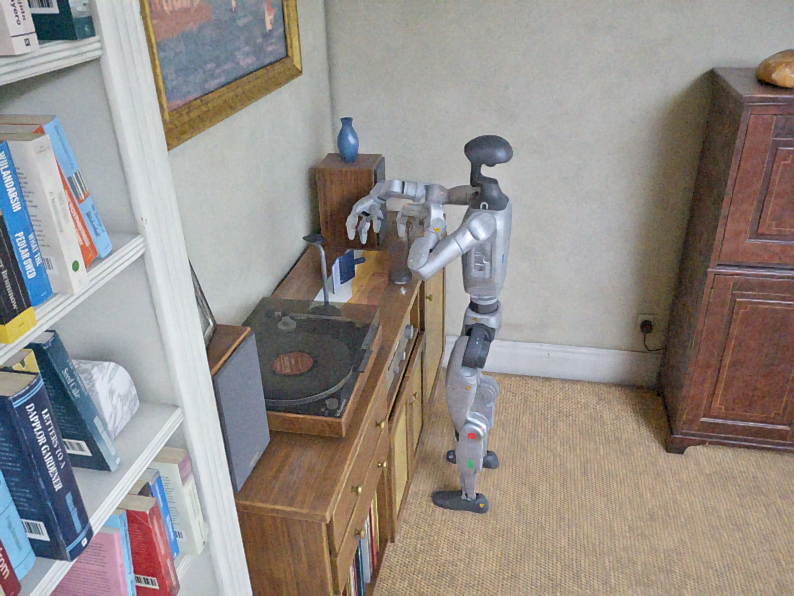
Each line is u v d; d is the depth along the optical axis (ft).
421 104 8.830
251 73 6.370
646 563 7.257
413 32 8.428
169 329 3.243
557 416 9.486
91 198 2.685
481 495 7.950
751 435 8.410
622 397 9.828
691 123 8.257
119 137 2.797
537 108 8.550
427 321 8.445
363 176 7.868
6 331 2.180
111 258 2.801
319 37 8.393
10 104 2.838
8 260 2.164
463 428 7.401
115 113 2.749
